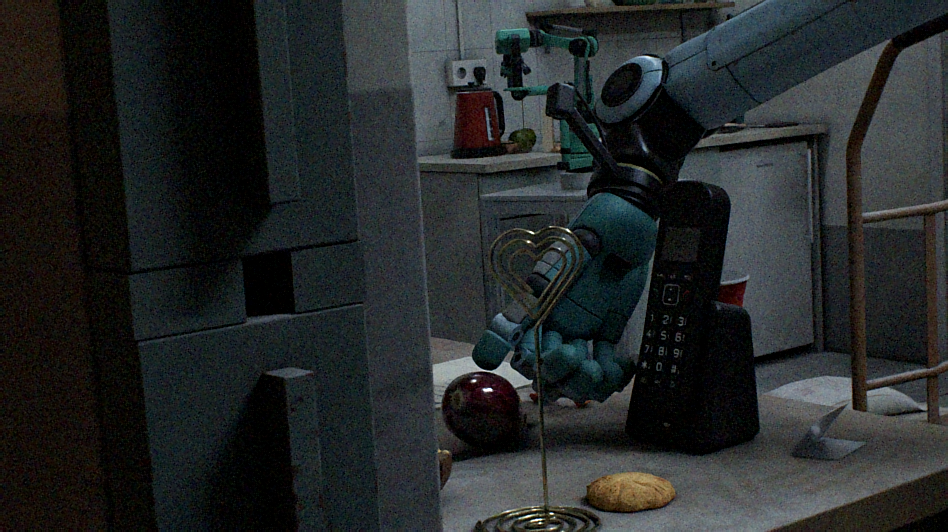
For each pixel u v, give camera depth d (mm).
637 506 988
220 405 534
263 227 539
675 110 1257
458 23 5229
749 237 5439
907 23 1144
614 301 1234
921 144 5289
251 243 537
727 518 963
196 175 522
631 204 1225
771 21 1192
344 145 558
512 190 4501
